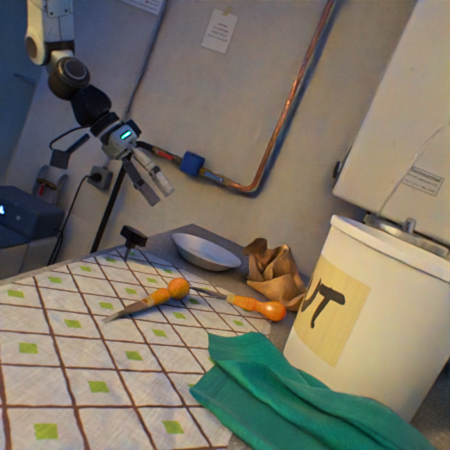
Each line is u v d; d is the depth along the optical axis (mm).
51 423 324
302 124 1725
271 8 1716
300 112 1723
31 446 298
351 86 1678
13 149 2144
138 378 421
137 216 1891
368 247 505
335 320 523
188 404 414
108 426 345
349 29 1664
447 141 1090
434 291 480
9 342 394
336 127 1700
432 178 1103
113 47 1858
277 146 1750
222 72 1773
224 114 1784
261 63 1739
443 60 1079
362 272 507
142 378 423
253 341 575
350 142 1693
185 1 1782
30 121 1961
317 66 1697
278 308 706
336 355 518
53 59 625
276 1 1711
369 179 1134
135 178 687
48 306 479
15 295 473
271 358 545
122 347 461
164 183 651
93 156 1912
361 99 1674
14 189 1870
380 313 495
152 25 1817
